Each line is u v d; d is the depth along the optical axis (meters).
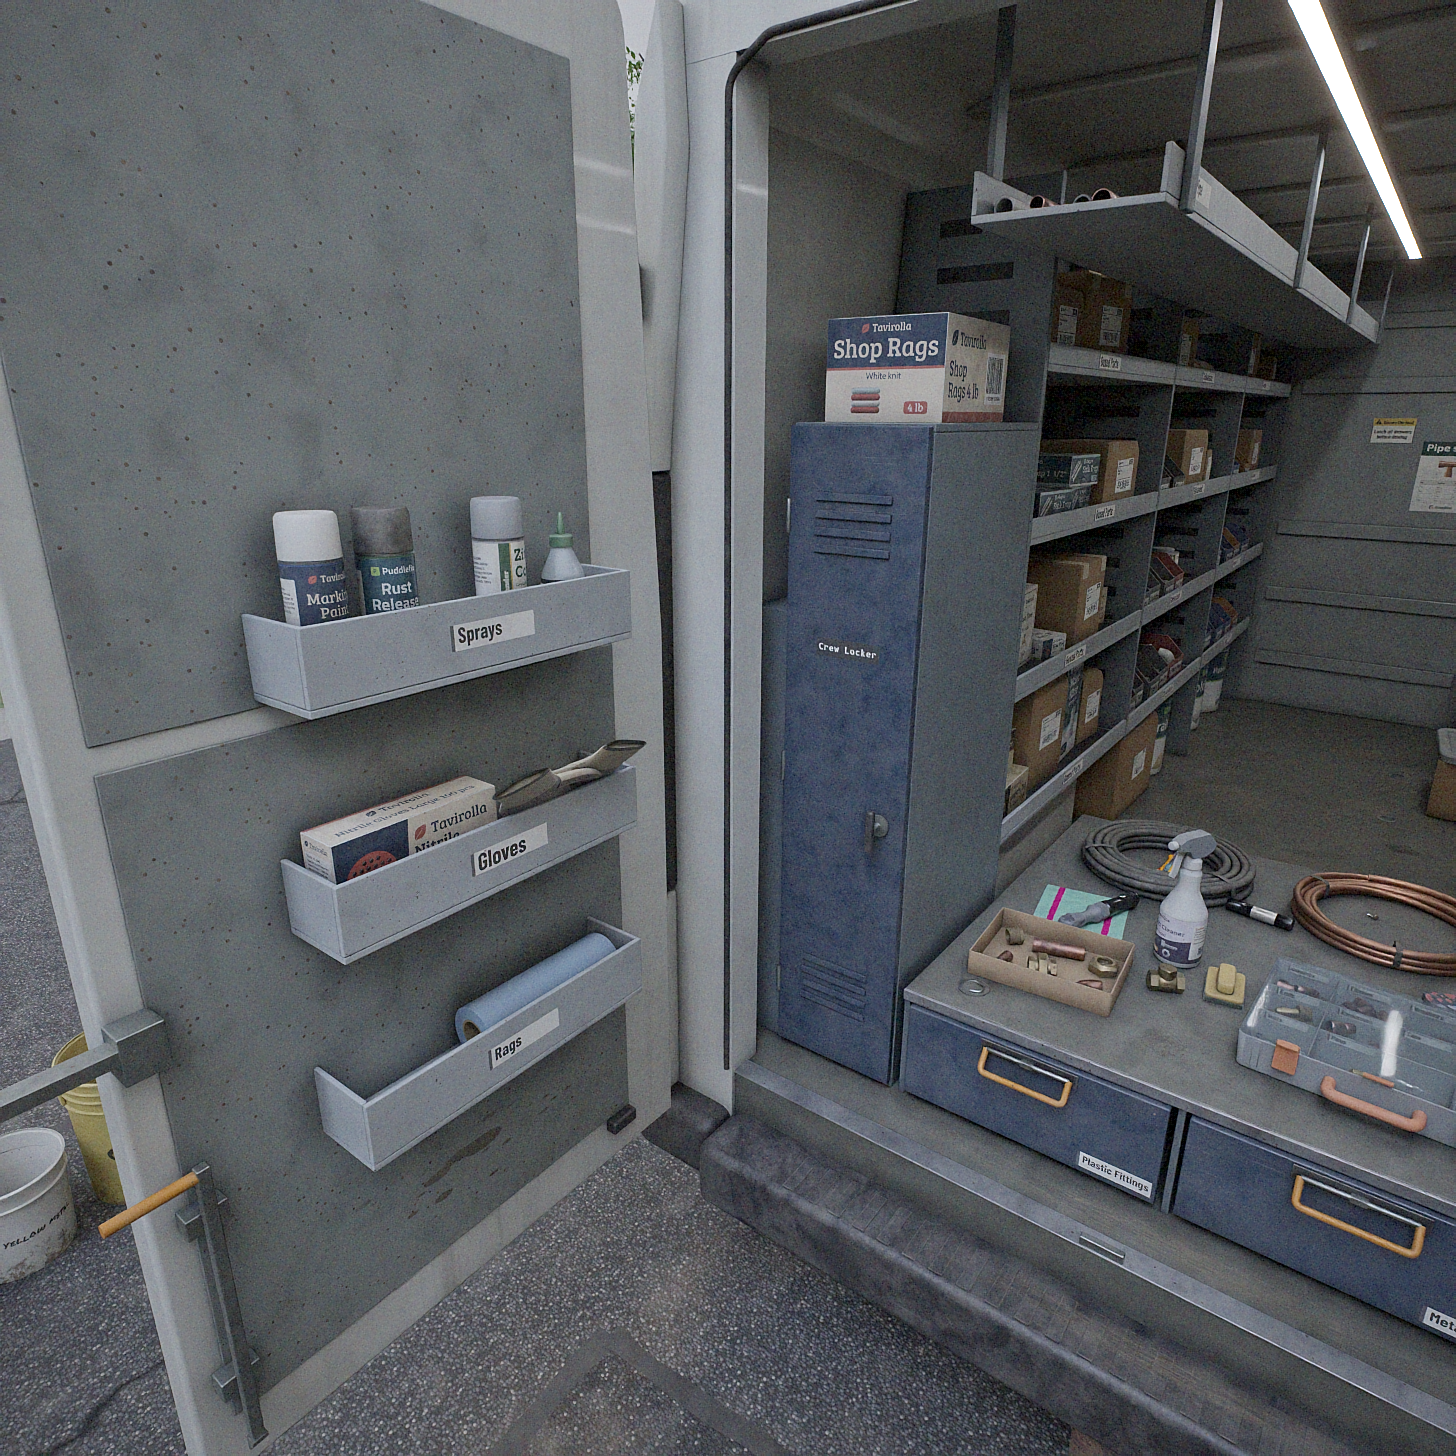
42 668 0.907
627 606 1.362
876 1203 1.734
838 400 1.656
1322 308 2.514
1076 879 2.253
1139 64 1.713
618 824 1.438
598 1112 1.732
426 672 1.110
